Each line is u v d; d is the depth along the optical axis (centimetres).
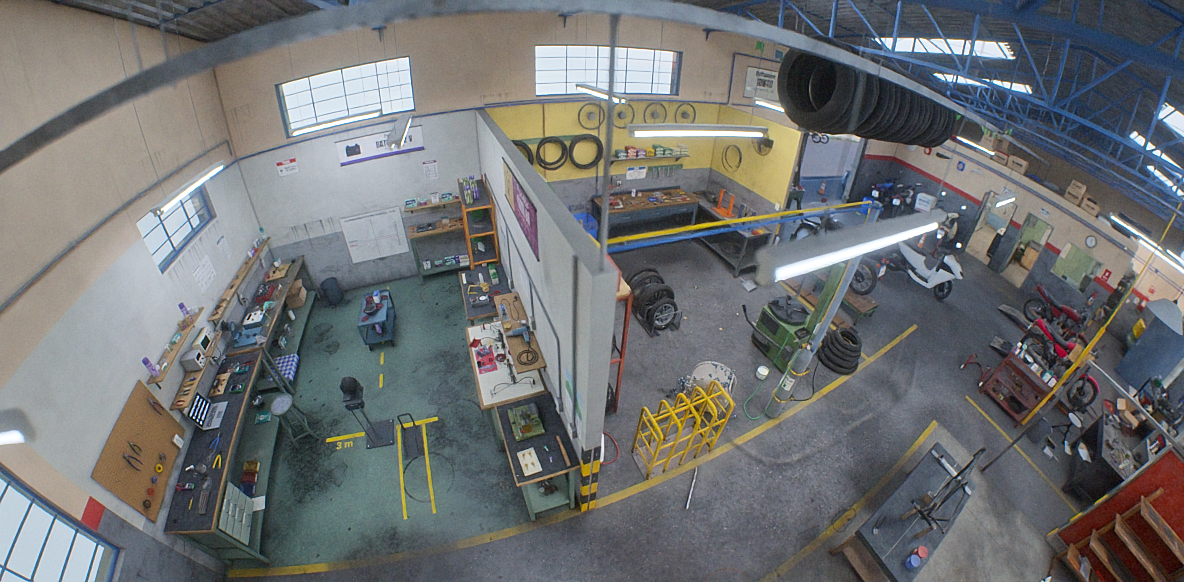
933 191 844.3
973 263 718.3
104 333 138.5
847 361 424.7
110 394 133.8
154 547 126.2
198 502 173.0
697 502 307.3
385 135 455.9
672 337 494.5
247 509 214.4
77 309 114.1
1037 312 450.7
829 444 346.1
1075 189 424.2
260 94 344.4
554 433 275.2
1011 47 278.1
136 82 40.1
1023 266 726.6
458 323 505.9
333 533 253.7
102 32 108.5
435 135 486.7
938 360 436.7
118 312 156.5
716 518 292.4
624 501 310.9
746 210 622.4
